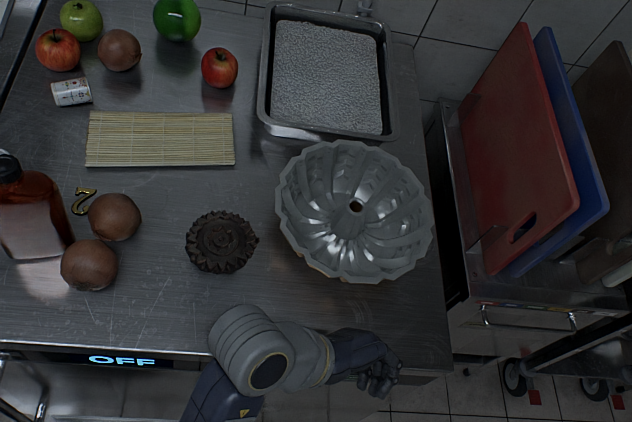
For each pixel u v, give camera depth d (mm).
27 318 731
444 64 1300
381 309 852
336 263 868
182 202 874
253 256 852
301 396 1006
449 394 1733
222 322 518
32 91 923
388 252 892
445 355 835
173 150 913
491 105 1179
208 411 510
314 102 1000
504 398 1768
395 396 999
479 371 1710
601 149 1142
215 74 969
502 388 1786
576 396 1826
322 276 860
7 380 915
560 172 911
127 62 949
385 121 1016
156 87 986
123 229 770
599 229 1118
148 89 980
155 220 847
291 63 1034
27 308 737
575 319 1228
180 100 983
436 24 1197
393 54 1177
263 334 498
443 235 1260
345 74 1058
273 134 972
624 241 1085
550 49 1081
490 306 1161
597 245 1098
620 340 1982
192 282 808
